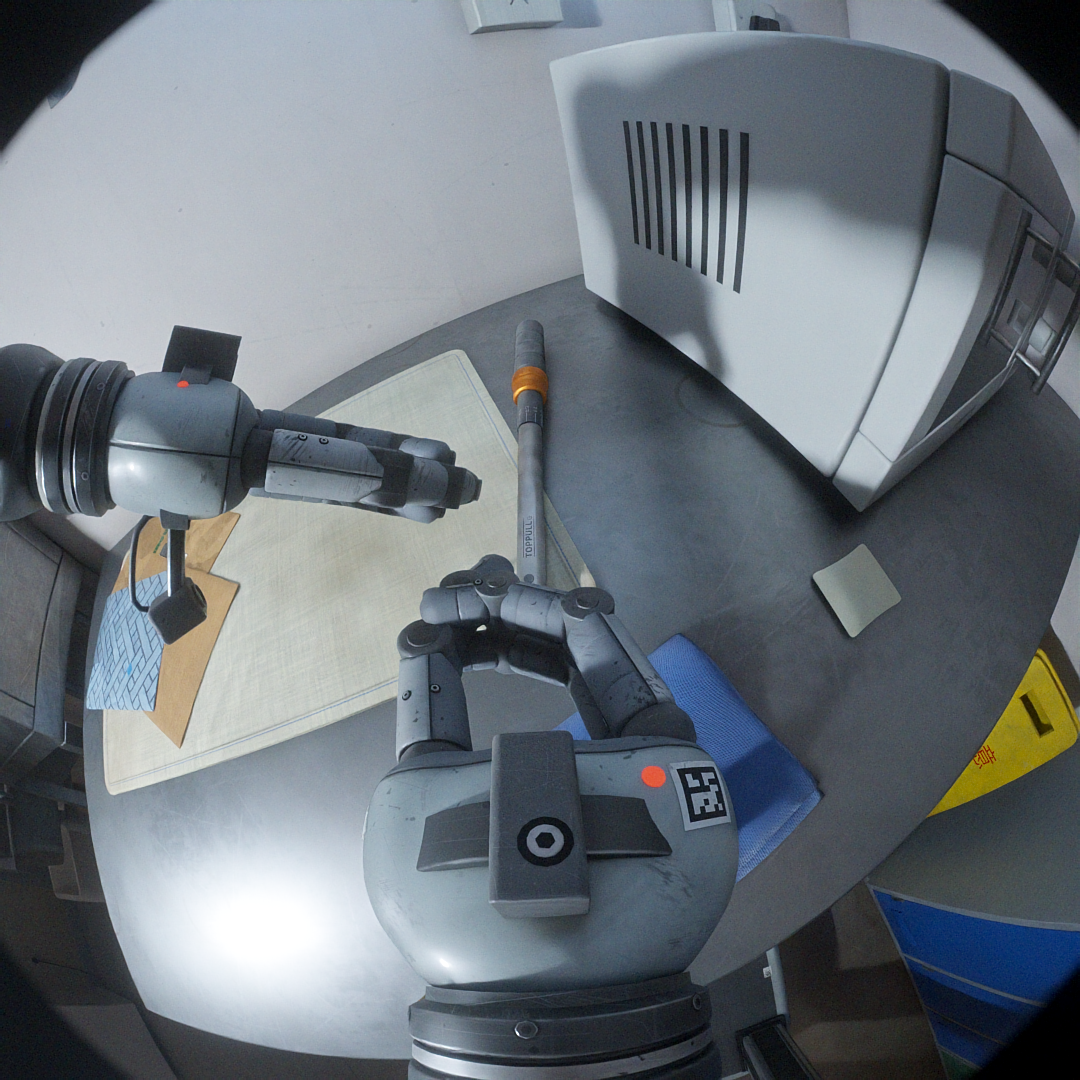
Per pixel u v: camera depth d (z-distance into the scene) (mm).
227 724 219
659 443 282
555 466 286
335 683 226
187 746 213
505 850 50
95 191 101
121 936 111
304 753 208
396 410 348
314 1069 398
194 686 237
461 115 248
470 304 437
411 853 66
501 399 334
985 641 164
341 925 151
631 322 369
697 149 158
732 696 181
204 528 325
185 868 164
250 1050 383
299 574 273
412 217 324
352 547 276
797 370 208
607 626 123
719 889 61
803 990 483
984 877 265
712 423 285
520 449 273
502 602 143
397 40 151
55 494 69
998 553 188
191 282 250
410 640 137
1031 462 213
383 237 328
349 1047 99
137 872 156
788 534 231
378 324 404
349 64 156
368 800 191
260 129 171
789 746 173
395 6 113
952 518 211
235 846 177
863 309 141
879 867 593
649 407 302
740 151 136
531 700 209
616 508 261
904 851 564
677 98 136
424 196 310
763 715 184
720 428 282
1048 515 185
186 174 162
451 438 313
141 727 225
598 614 128
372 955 141
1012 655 152
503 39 182
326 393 401
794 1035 396
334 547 279
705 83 113
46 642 243
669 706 97
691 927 53
